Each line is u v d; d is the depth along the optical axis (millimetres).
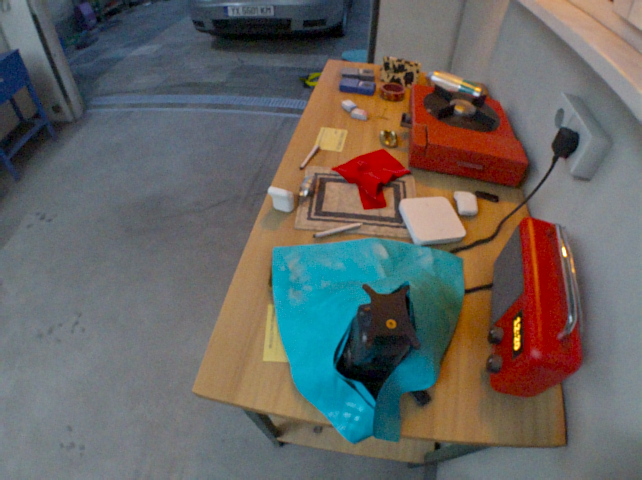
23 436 1105
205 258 1701
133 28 4346
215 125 2433
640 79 269
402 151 839
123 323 1471
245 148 2248
